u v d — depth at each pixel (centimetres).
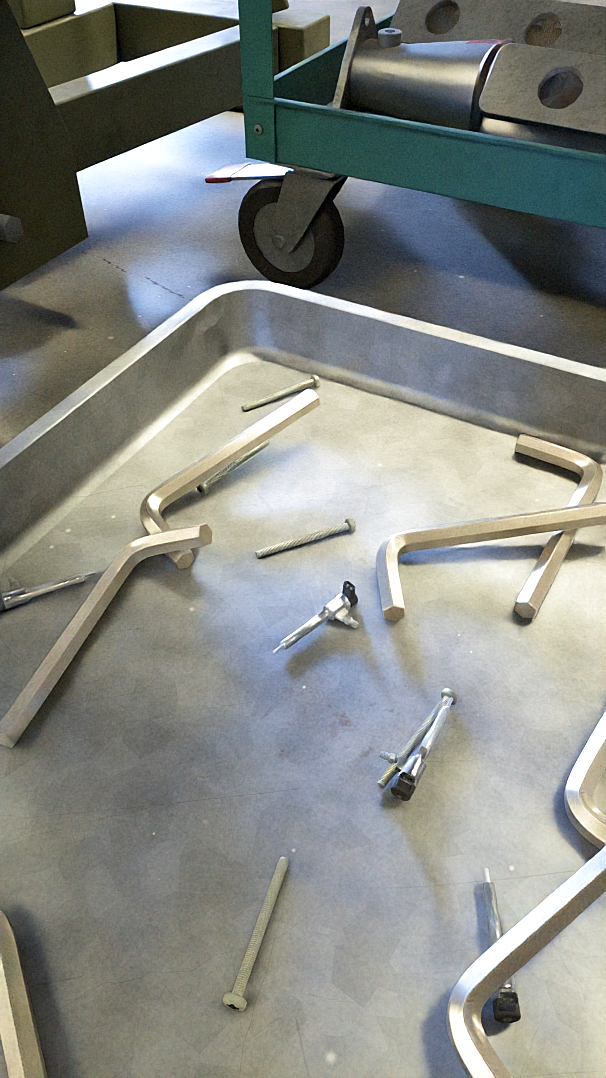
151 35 123.6
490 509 44.8
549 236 107.2
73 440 45.1
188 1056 26.8
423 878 30.8
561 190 72.6
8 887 30.8
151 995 28.1
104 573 40.3
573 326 91.7
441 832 32.0
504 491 45.8
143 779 33.8
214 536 43.7
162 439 49.5
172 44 122.8
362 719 35.6
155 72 100.5
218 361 54.5
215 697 36.5
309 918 29.8
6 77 73.8
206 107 109.2
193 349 52.2
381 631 39.0
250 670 37.5
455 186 77.0
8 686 37.1
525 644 38.4
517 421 49.5
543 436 48.9
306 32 113.0
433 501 45.3
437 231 108.7
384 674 37.3
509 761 34.1
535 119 73.1
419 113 84.6
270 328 54.8
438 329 49.8
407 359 51.1
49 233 84.5
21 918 30.0
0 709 36.3
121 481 46.9
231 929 29.6
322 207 89.3
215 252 105.3
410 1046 26.9
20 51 74.2
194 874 31.0
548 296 96.4
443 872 30.9
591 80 71.6
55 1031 27.4
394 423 50.3
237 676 37.3
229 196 117.4
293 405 46.6
